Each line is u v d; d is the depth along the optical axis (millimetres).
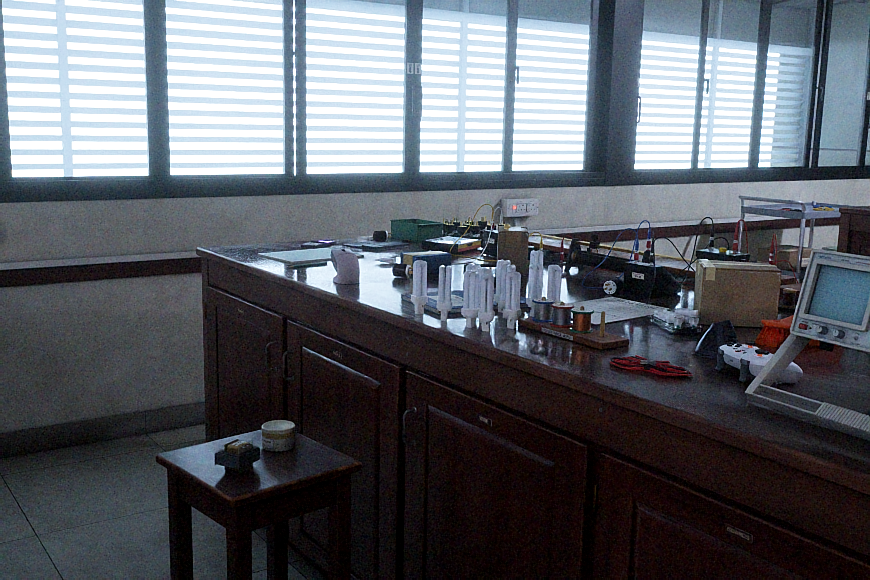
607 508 1646
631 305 2339
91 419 3826
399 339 2203
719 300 2121
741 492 1421
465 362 1989
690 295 2513
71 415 3783
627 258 2959
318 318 2541
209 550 2913
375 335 2294
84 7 4607
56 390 3734
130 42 4785
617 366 1751
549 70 6397
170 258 3897
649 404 1538
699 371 1732
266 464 1955
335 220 4332
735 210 5976
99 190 3699
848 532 1278
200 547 2932
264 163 5287
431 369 2100
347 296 2388
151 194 3819
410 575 2225
